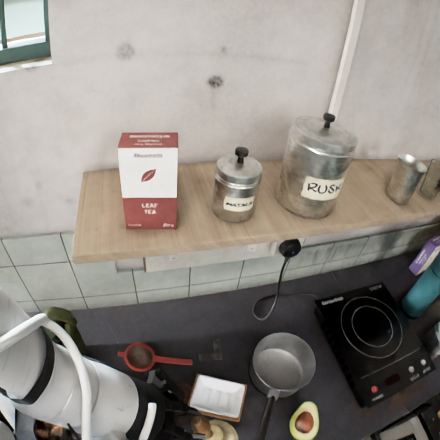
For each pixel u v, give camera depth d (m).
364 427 0.588
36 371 0.165
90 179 0.524
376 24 0.471
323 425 0.601
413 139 0.704
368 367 0.663
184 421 0.599
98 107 0.472
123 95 0.471
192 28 0.424
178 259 0.702
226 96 0.520
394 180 0.552
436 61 0.549
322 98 0.566
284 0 0.419
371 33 0.483
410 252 1.108
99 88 0.451
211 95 0.512
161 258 0.685
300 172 0.451
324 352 0.764
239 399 0.612
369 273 1.006
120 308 0.822
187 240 0.431
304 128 0.428
